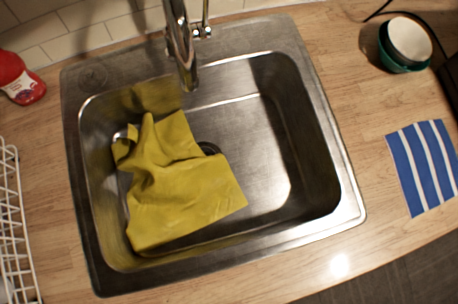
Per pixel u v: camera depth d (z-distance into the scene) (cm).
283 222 70.9
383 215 57.0
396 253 55.2
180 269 53.0
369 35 67.3
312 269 54.1
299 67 63.6
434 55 67.3
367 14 68.9
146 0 55.2
